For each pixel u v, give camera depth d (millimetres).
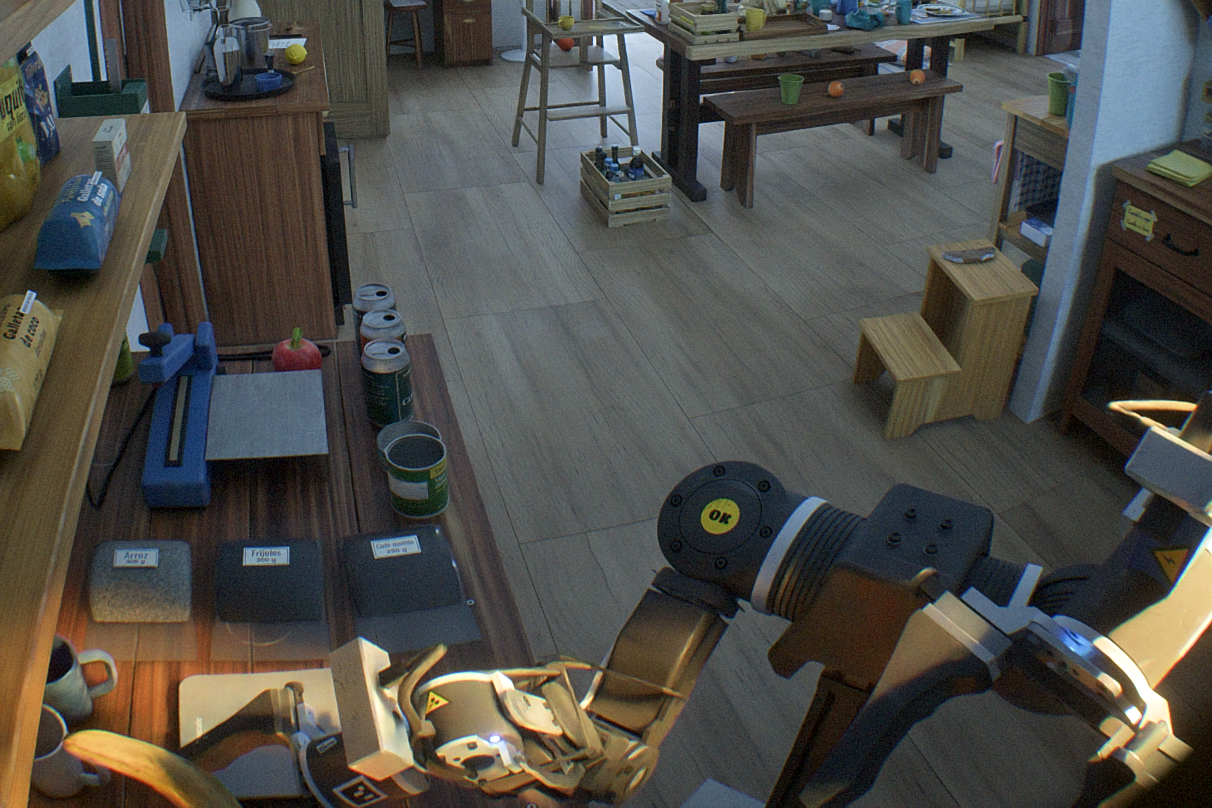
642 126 5205
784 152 4679
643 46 6968
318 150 2951
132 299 772
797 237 3702
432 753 375
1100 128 2049
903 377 2258
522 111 4883
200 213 2919
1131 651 177
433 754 374
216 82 3124
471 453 2452
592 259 3646
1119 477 1873
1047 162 2396
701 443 2427
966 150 4479
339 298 3105
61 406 573
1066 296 2148
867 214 3853
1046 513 1833
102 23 1820
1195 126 2093
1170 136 2130
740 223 3885
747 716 1424
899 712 221
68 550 448
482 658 792
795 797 578
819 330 2966
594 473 2335
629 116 4507
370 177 4588
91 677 716
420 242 3855
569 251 3727
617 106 4513
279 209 2965
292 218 2978
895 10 4093
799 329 2990
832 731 548
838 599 513
